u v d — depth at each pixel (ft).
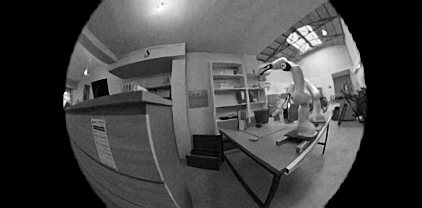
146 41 4.269
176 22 3.593
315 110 2.262
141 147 0.898
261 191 2.082
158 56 5.151
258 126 4.000
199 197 2.198
